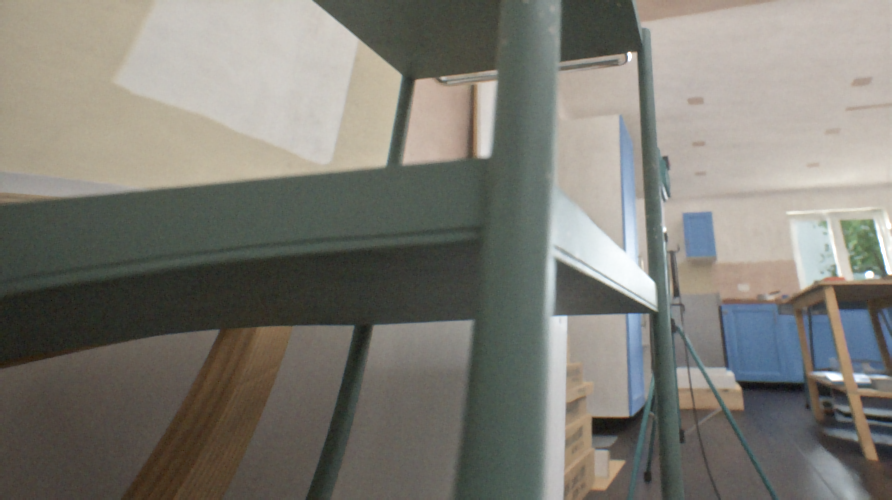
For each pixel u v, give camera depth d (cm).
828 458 232.6
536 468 11.7
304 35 148.0
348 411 55.7
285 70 140.1
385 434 64.3
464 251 16.1
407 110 70.7
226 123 122.9
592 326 306.5
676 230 676.9
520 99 15.1
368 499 62.1
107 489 69.9
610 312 50.3
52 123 100.6
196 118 117.2
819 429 302.9
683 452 232.9
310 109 146.9
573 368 162.9
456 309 40.6
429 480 61.2
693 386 388.4
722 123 453.5
